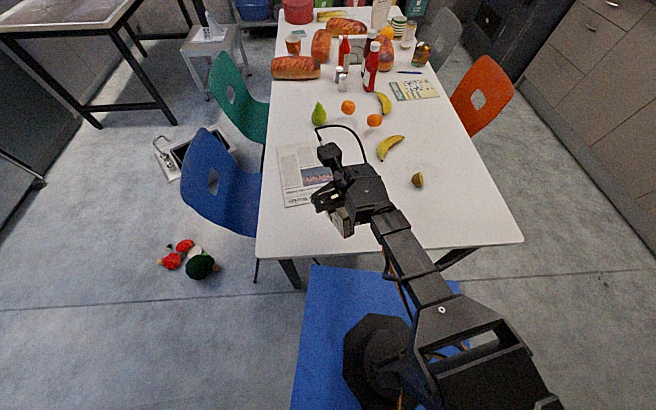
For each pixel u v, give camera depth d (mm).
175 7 2816
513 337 224
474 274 1395
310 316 626
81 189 1735
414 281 268
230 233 1542
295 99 1115
